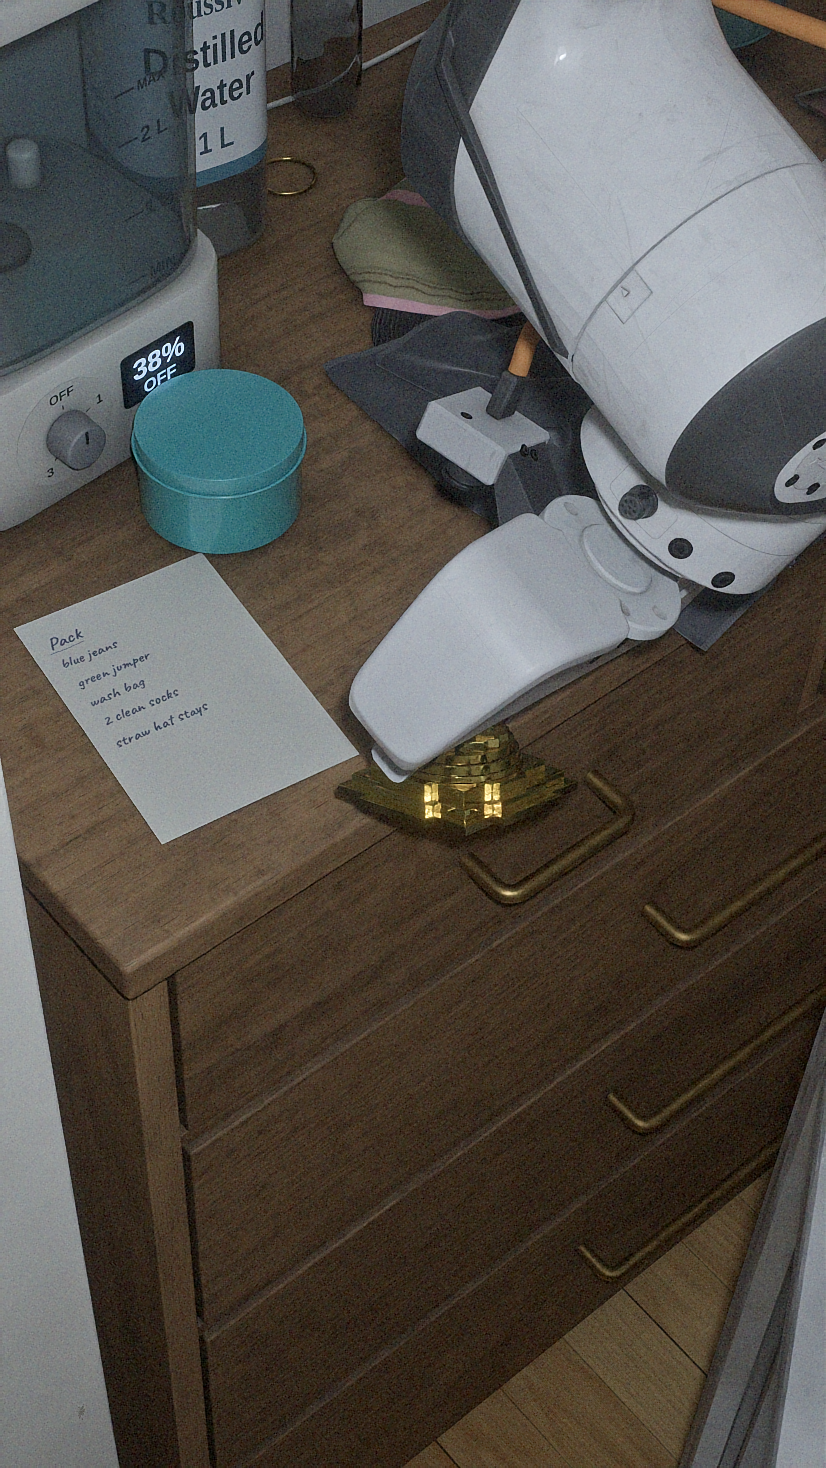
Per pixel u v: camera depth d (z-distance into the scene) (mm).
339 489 1052
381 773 862
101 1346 1297
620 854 1161
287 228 1181
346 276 1156
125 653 979
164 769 937
